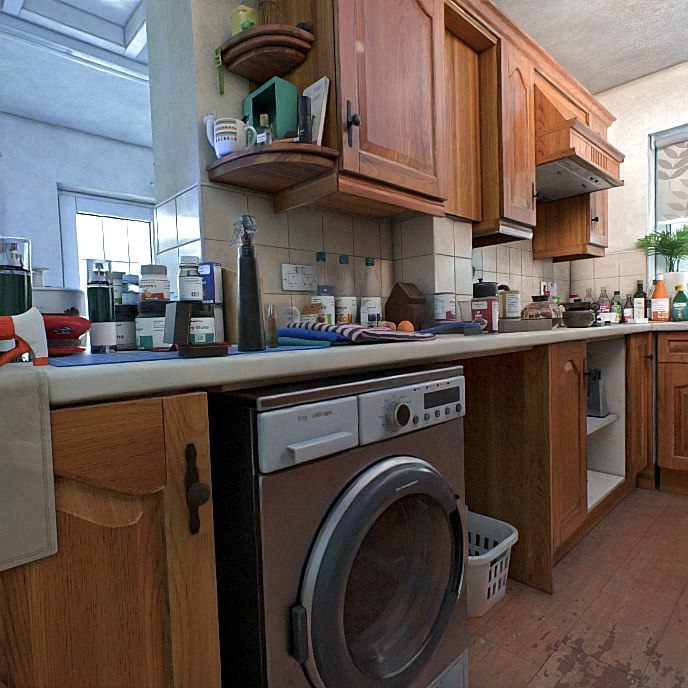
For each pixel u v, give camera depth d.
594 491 2.030
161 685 0.600
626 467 2.214
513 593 1.569
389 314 1.725
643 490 2.456
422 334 1.087
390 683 0.857
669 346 2.327
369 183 1.318
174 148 1.400
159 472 0.586
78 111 3.013
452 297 1.624
